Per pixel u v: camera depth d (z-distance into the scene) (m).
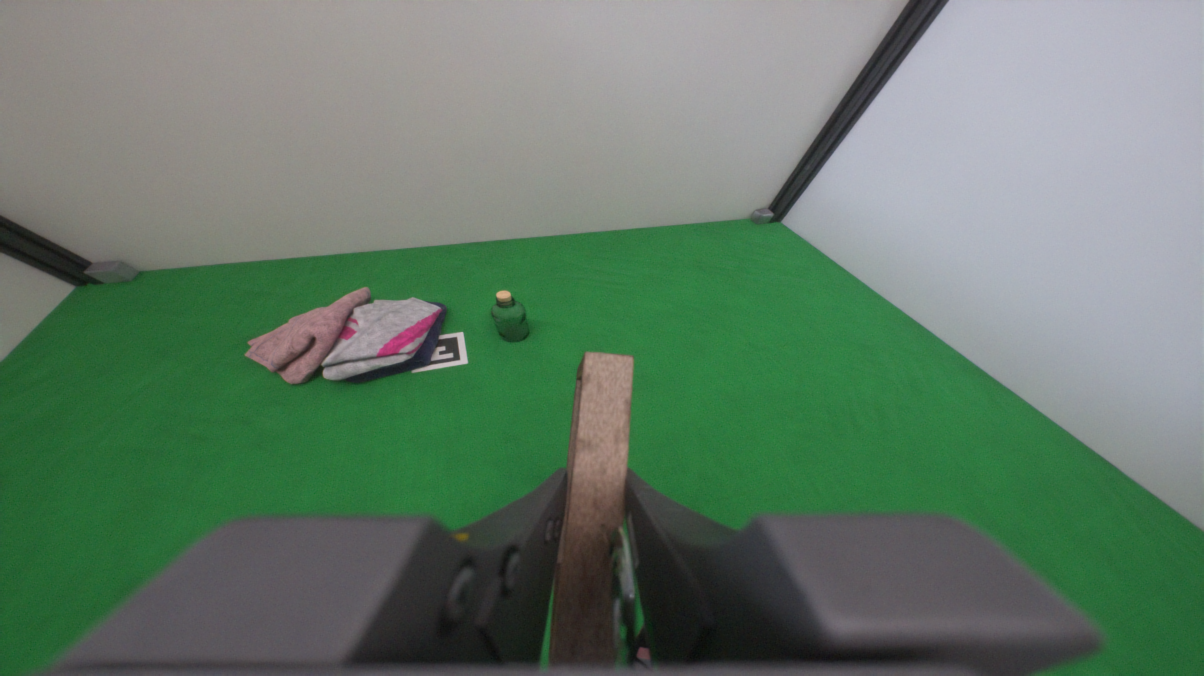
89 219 0.404
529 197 0.527
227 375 0.375
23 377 0.358
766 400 0.398
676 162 0.535
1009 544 0.308
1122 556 0.307
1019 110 0.367
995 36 0.369
